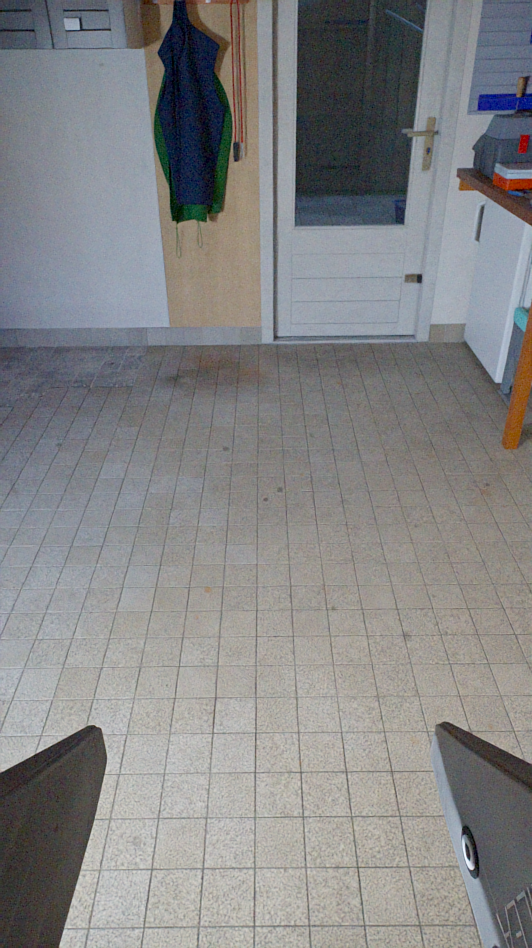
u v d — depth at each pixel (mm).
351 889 1316
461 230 3426
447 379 3319
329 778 1513
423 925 1263
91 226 3410
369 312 3727
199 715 1659
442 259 3504
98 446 2794
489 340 3269
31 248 3468
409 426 2912
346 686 1729
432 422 2940
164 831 1416
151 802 1470
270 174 3281
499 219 3120
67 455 2735
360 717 1649
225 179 3271
